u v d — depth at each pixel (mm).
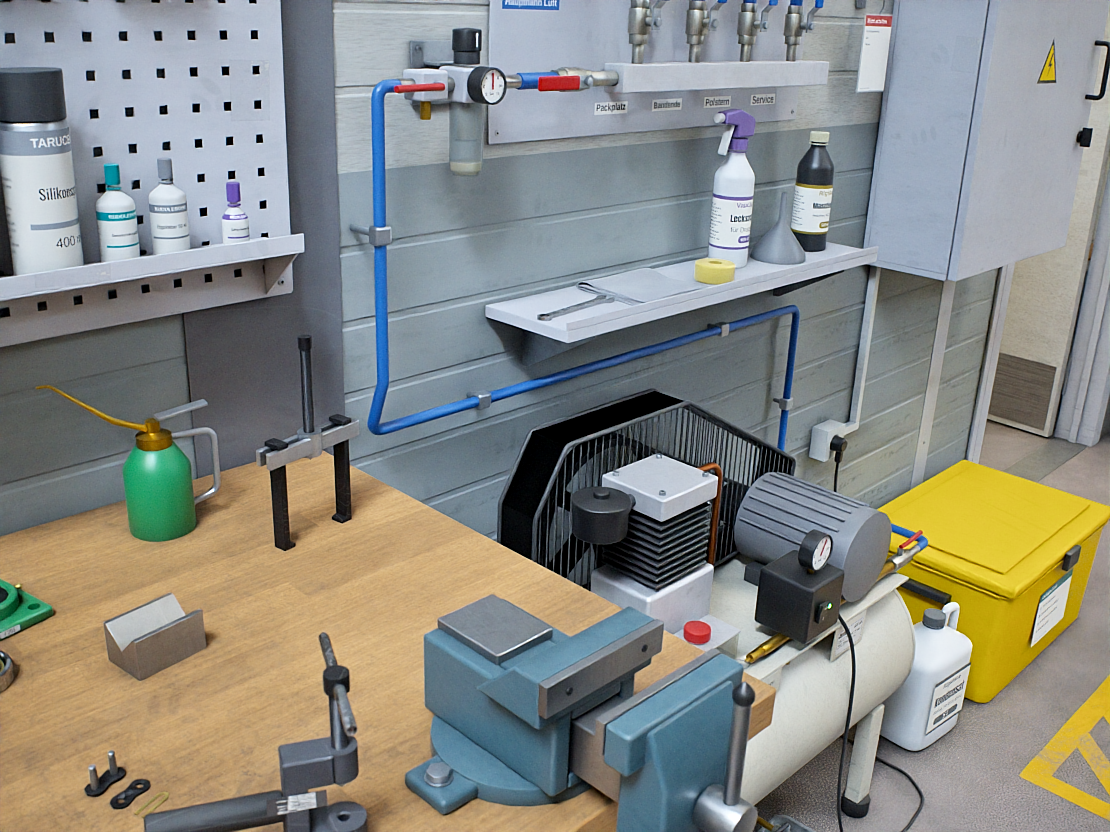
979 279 2849
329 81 1313
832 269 1950
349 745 728
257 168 1277
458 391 1616
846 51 2102
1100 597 2929
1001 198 2270
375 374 1495
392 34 1361
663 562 1594
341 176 1367
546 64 1551
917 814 2101
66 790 804
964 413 3026
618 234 1774
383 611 1062
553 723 773
